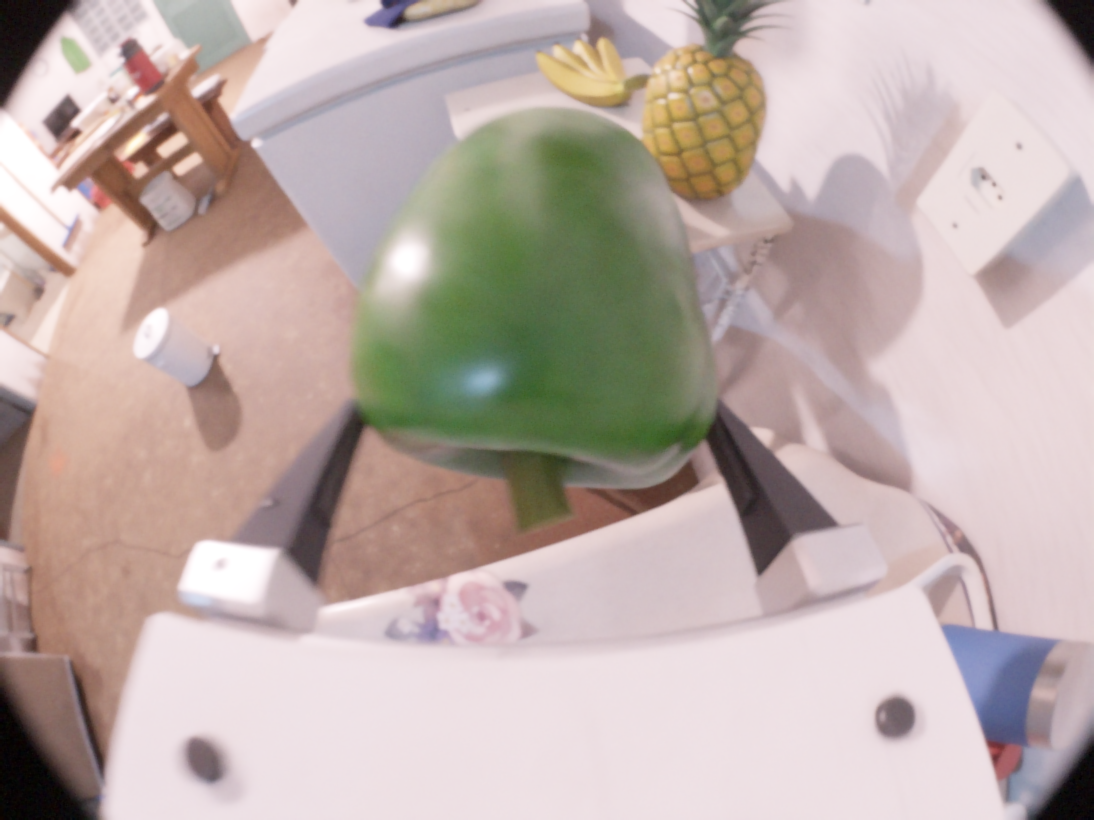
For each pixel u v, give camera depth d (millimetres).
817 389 507
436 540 1094
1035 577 200
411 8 447
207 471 1193
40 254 1472
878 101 248
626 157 70
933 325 292
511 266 51
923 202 227
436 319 52
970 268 207
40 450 1279
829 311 437
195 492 1166
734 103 271
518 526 80
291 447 1211
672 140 319
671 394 61
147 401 1320
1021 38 94
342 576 1062
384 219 743
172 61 1164
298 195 611
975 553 265
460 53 494
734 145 306
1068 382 162
